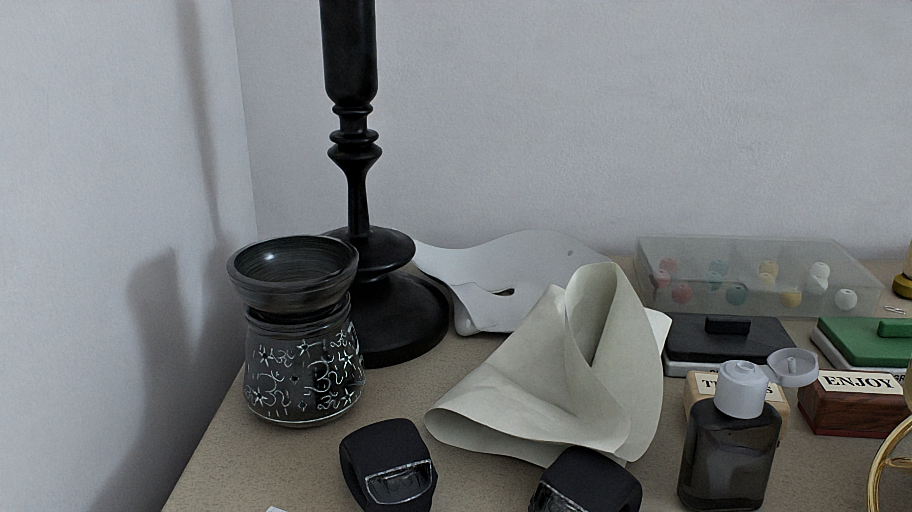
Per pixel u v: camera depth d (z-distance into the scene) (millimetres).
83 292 382
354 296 502
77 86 373
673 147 642
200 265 546
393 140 648
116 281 418
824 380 425
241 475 389
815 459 404
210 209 564
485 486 382
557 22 602
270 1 602
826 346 501
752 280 619
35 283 340
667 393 462
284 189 670
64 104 361
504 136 643
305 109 638
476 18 603
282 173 664
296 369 402
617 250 685
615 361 433
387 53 616
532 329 492
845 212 662
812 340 523
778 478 390
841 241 674
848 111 624
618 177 655
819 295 593
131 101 432
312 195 671
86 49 381
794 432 426
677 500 374
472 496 375
